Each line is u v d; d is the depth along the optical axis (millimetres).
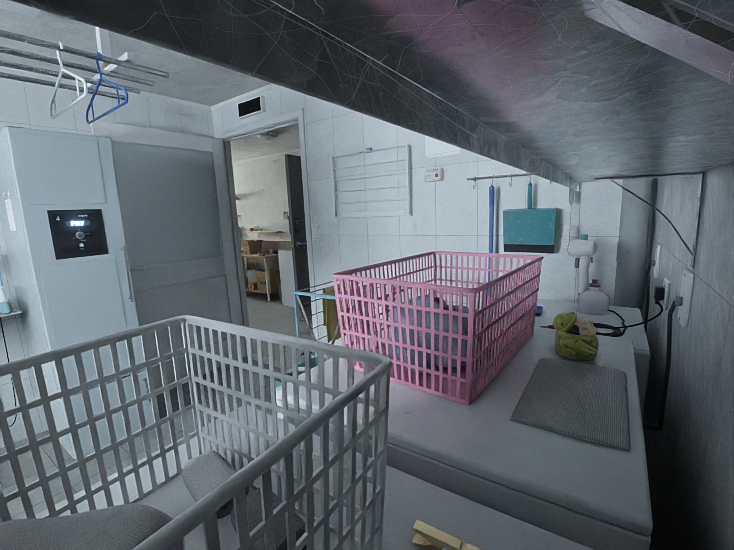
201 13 79
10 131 1622
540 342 911
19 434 2167
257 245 6018
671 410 821
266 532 202
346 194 2427
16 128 1639
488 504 483
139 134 2526
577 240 1341
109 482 403
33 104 2119
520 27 109
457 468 503
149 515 292
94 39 1826
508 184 1827
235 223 3297
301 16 104
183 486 456
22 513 1600
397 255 2281
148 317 2683
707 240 639
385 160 2211
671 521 693
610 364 765
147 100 2670
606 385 668
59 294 1832
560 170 592
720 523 436
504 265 992
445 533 358
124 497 417
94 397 1995
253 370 418
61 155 1795
